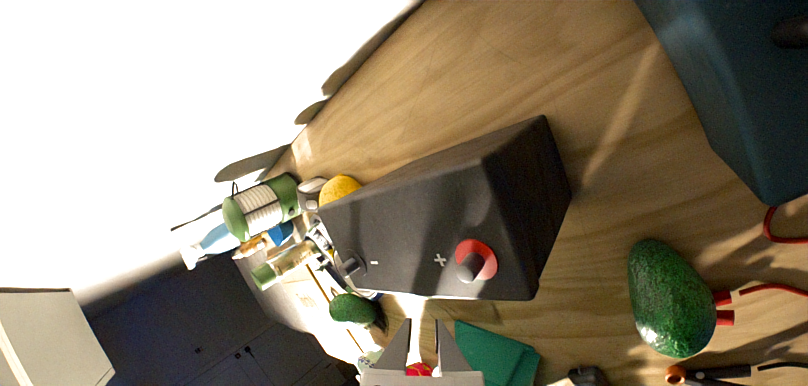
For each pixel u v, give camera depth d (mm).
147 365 2144
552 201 203
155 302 2437
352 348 739
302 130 516
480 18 249
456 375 176
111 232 389
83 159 187
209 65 202
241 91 271
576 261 272
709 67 87
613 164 221
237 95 273
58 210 218
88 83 130
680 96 167
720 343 182
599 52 197
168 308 2508
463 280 153
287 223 648
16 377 174
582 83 215
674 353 152
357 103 393
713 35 77
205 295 2823
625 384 269
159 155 281
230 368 2704
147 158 269
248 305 3105
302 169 553
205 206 638
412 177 177
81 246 347
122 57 134
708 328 138
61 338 347
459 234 164
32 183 154
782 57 59
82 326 469
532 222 168
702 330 139
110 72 137
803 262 119
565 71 221
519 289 150
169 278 2490
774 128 69
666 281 168
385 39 331
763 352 150
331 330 785
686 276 160
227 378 2637
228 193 653
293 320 1249
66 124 141
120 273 761
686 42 100
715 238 174
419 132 345
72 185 204
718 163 160
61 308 407
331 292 679
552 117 243
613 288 253
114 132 191
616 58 190
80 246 344
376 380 159
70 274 425
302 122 473
